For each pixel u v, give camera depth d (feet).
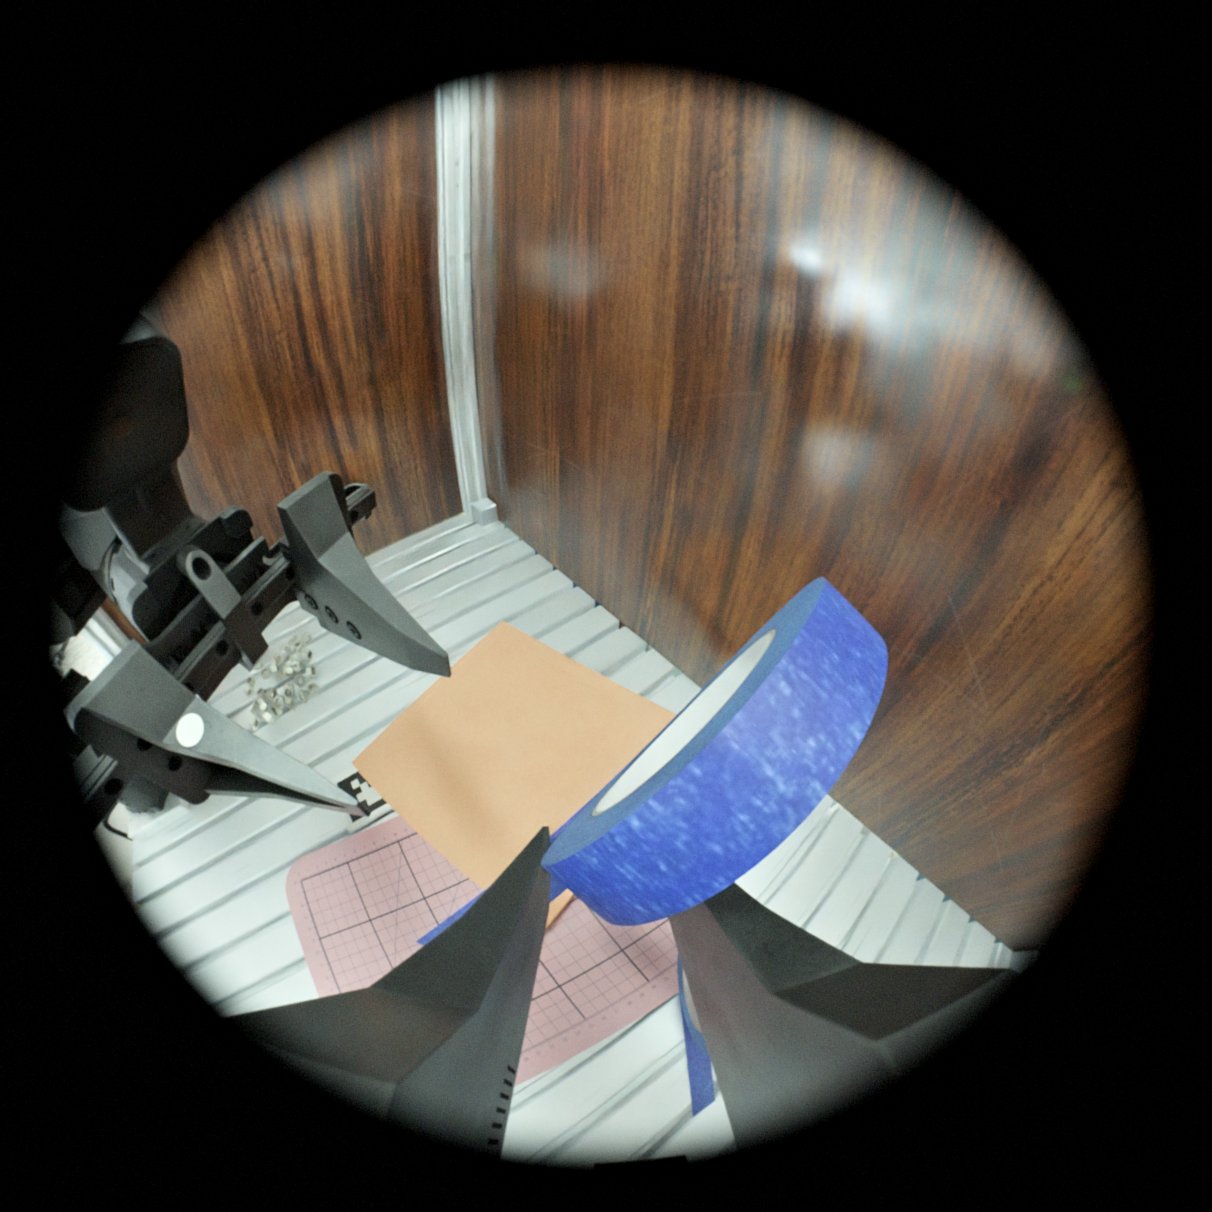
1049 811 0.399
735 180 0.396
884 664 0.170
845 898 0.718
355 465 1.368
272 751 0.231
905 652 0.629
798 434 0.629
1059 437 0.266
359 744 0.997
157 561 0.242
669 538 1.033
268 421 0.994
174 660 0.256
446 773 0.911
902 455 0.491
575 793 0.901
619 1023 0.535
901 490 0.520
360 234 0.784
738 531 0.850
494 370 1.289
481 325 1.210
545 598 1.485
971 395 0.349
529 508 1.549
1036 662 0.397
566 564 1.518
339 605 0.389
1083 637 0.315
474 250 1.006
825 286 0.429
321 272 0.793
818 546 0.707
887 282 0.351
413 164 0.698
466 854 0.768
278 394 0.966
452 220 0.889
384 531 1.640
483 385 1.398
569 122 0.482
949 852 0.632
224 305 0.636
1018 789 0.458
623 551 1.211
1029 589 0.381
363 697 1.131
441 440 1.583
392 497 1.577
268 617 0.393
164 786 0.209
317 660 1.202
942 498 0.464
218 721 0.218
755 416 0.679
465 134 0.661
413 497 1.652
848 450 0.567
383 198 0.735
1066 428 0.253
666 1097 0.405
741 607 0.943
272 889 0.631
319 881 0.681
